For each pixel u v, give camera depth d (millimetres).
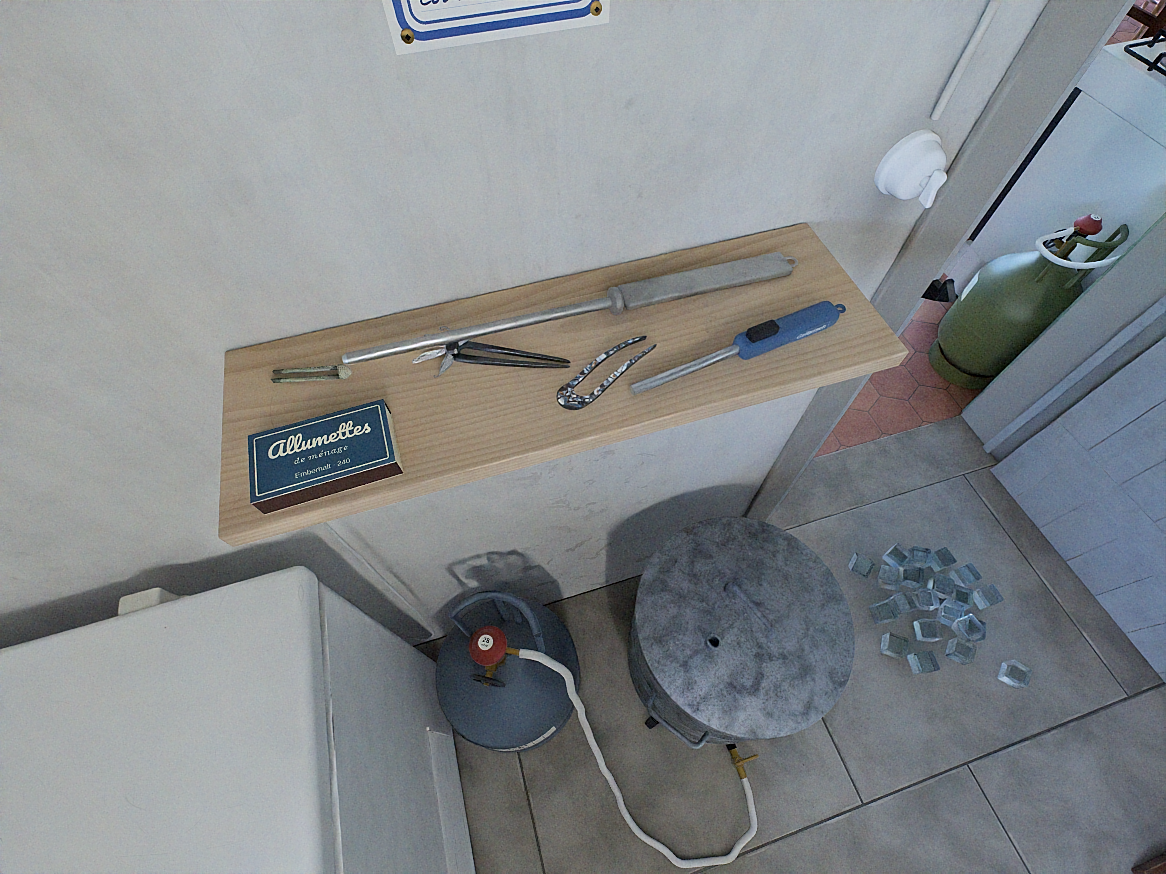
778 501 1401
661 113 462
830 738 1413
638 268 578
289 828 607
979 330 1773
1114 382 1374
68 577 760
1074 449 1515
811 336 529
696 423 943
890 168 574
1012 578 1622
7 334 449
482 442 470
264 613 727
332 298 515
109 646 707
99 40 321
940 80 518
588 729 1159
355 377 506
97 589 807
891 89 510
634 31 403
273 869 589
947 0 455
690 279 548
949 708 1446
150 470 633
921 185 571
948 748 1399
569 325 538
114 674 689
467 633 1092
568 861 1284
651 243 577
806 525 1710
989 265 1753
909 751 1396
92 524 681
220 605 733
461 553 1101
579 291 561
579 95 429
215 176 399
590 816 1329
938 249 714
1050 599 1590
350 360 478
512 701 1058
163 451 614
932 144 556
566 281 569
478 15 364
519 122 432
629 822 1294
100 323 466
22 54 316
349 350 523
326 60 361
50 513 642
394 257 498
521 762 1391
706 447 1035
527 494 973
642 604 986
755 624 941
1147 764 1379
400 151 423
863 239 674
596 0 377
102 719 663
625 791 1355
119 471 619
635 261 584
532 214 505
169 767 637
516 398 493
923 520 1717
